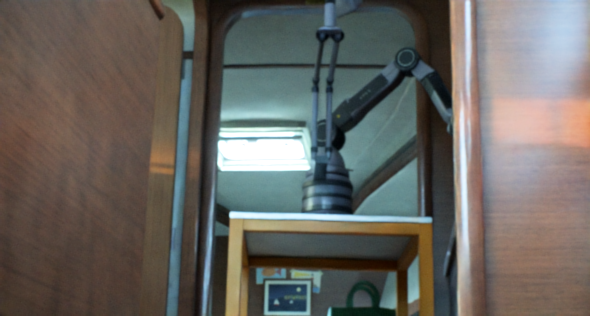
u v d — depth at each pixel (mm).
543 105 1826
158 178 3374
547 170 1788
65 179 766
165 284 3256
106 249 872
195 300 3300
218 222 6346
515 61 1860
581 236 1743
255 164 5540
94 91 841
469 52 1865
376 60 4205
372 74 4349
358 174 5676
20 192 674
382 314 4593
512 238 1758
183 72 3517
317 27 3944
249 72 4405
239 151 5539
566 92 1828
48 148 729
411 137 4901
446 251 3252
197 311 3284
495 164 1803
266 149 5522
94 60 842
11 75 660
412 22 3511
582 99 1820
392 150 5186
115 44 905
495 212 1776
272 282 6615
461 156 1804
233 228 2677
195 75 3499
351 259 3212
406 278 3189
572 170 1782
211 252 3345
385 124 4902
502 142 1815
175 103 3453
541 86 1838
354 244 2988
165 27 3550
